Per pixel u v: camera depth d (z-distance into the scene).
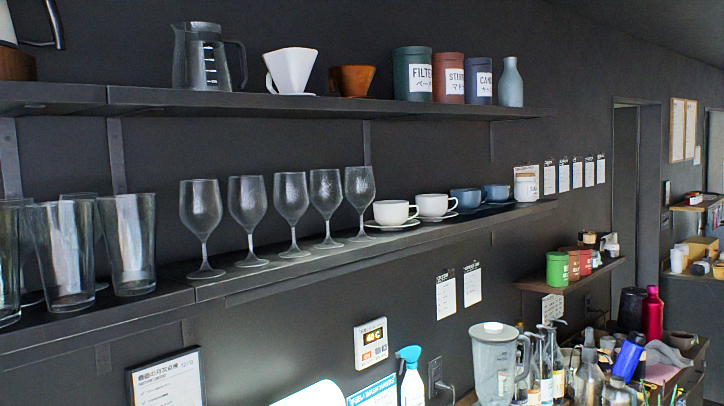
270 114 1.036
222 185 1.072
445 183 1.646
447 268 1.676
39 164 0.832
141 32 0.938
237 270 0.913
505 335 1.455
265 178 1.148
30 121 0.820
